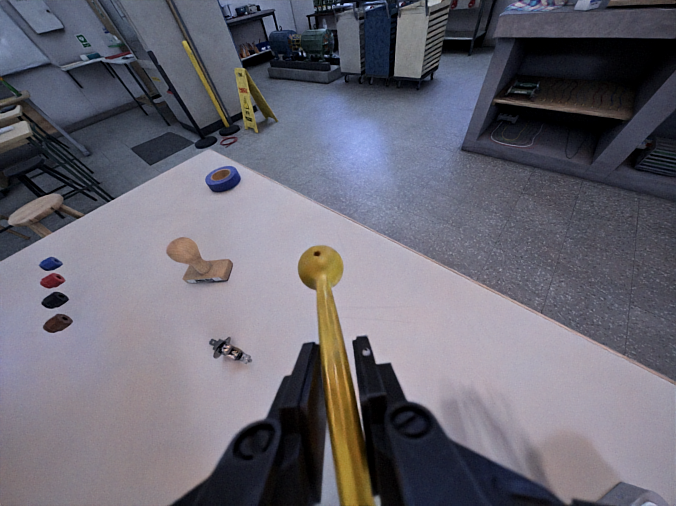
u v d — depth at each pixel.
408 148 2.011
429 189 1.621
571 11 1.048
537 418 0.171
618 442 0.157
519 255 1.190
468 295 0.240
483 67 3.127
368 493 0.060
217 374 0.223
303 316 0.250
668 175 1.281
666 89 1.051
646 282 1.014
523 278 1.106
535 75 1.714
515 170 1.632
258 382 0.213
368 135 2.266
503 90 1.614
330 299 0.103
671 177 1.268
